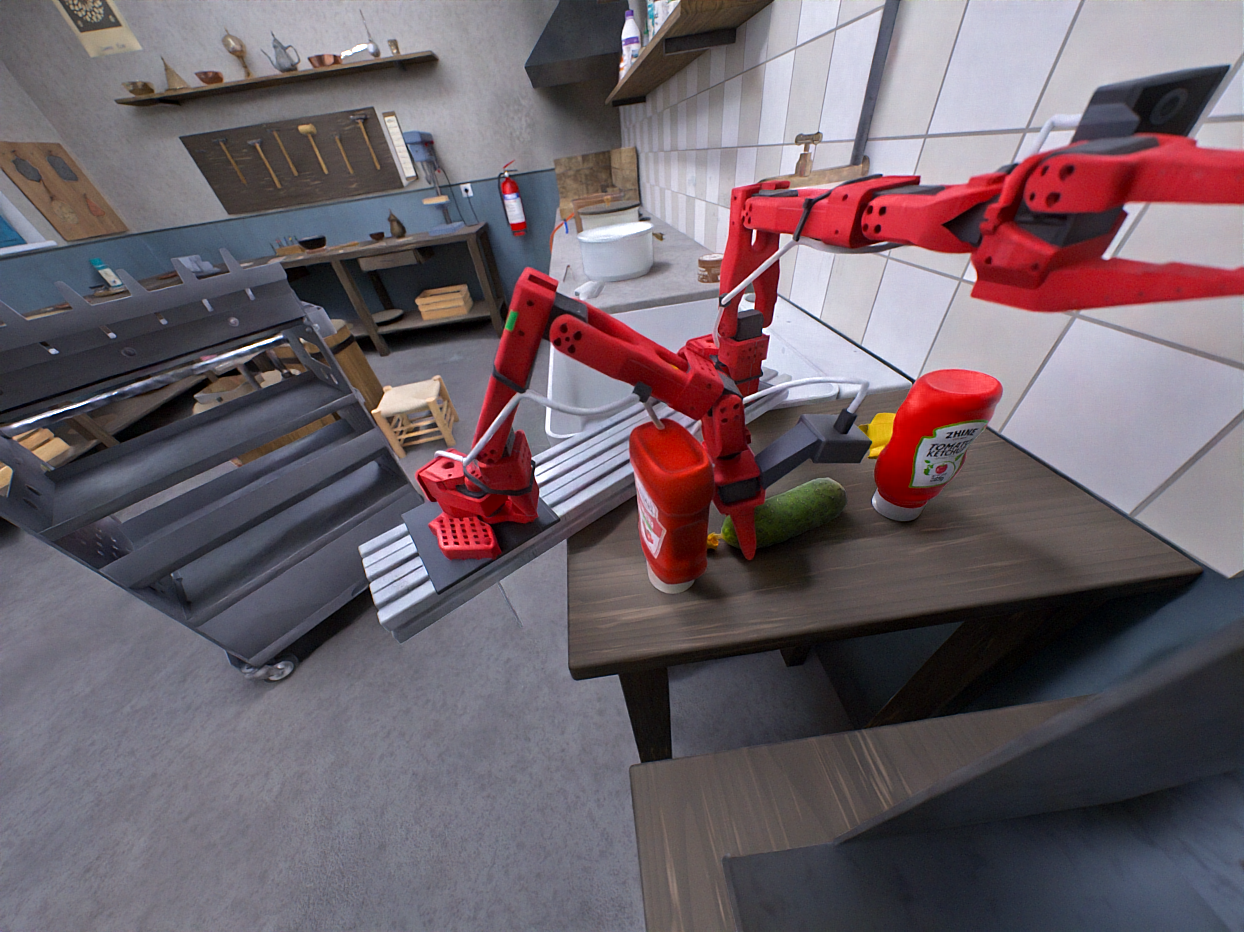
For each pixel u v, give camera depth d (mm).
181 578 1144
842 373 655
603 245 1214
